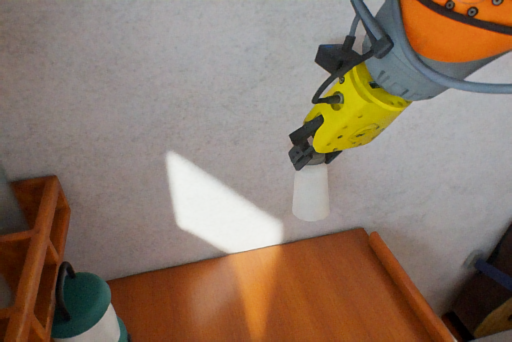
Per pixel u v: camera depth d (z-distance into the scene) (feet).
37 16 1.285
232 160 1.900
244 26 1.492
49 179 1.640
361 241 2.426
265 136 1.860
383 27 1.061
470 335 3.677
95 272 2.148
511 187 2.739
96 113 1.557
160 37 1.434
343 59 1.374
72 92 1.477
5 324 1.143
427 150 2.243
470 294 3.380
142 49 1.444
